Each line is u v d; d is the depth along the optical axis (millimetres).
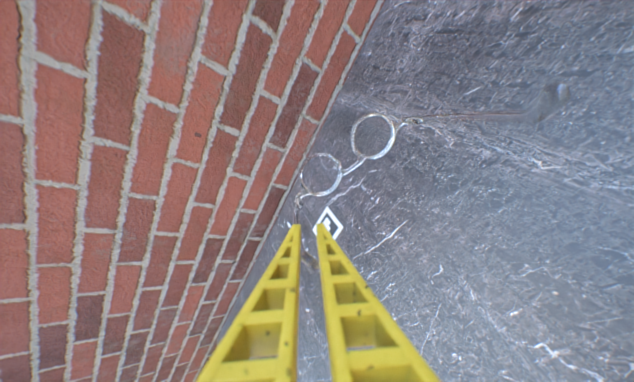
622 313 144
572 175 175
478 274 211
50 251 415
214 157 464
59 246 417
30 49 275
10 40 264
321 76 477
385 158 336
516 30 228
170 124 392
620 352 142
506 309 190
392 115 343
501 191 210
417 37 334
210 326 814
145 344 695
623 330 143
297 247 77
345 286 58
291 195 567
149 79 345
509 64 227
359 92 423
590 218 163
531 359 173
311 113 517
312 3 393
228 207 553
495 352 190
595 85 175
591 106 174
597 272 156
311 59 447
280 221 588
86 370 635
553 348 165
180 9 318
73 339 552
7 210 351
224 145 460
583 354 153
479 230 218
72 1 270
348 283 58
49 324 498
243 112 441
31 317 469
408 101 323
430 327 236
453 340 217
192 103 391
